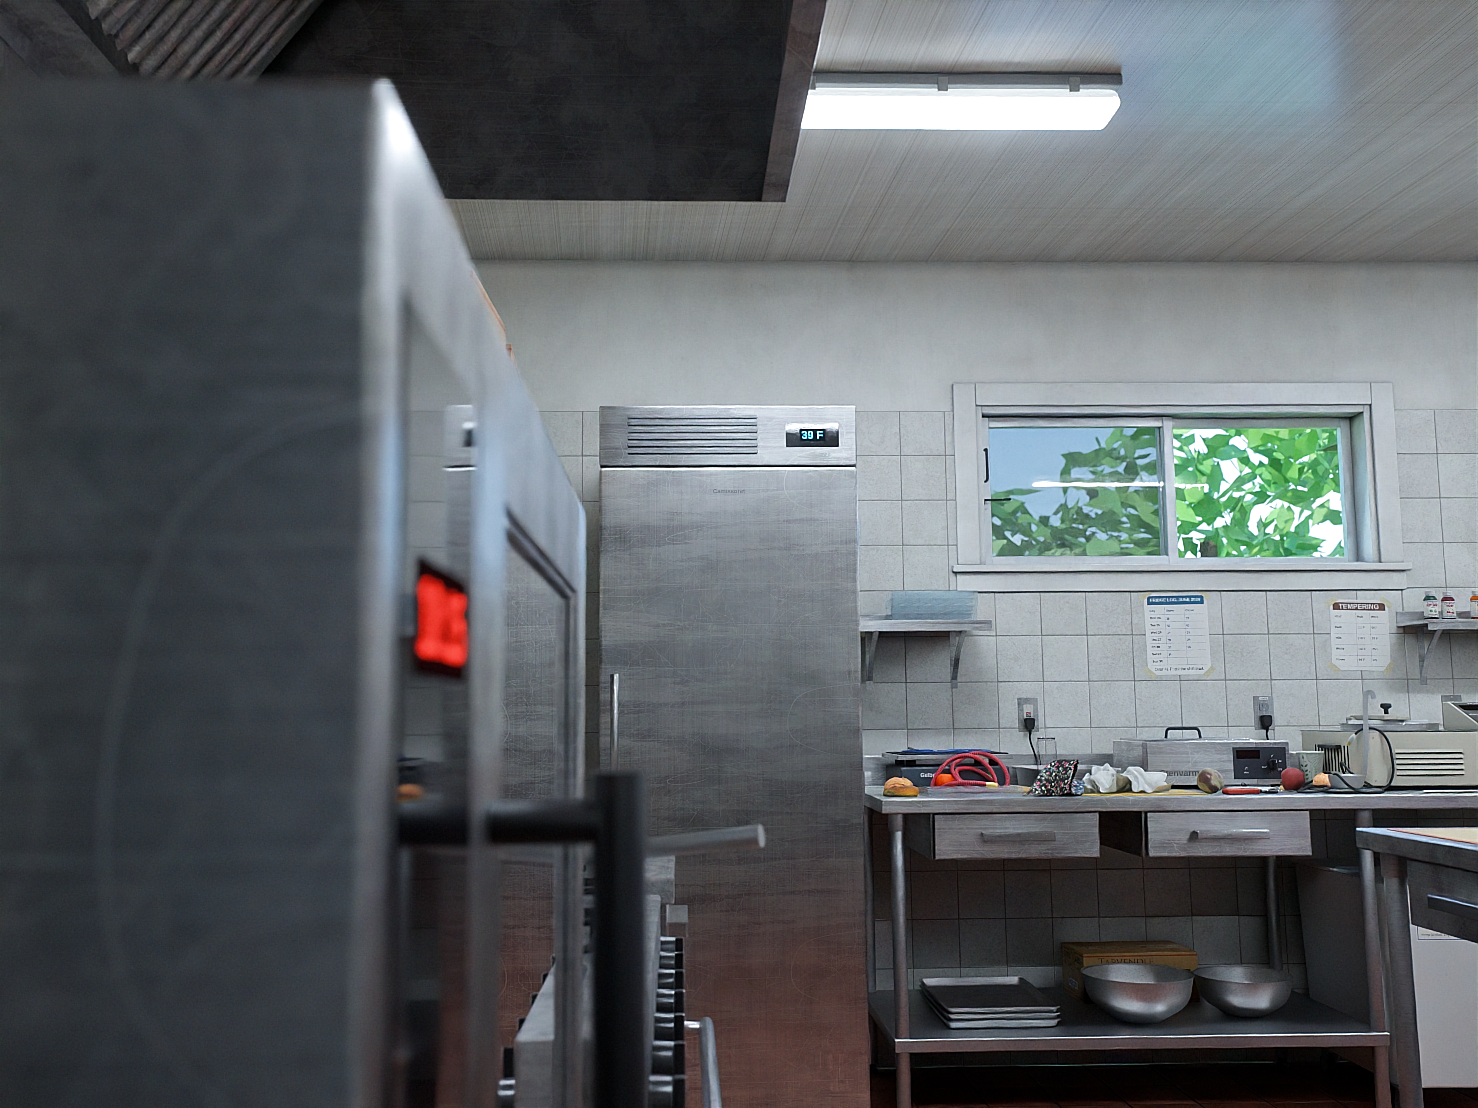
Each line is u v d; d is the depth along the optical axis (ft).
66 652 1.114
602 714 12.415
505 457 1.961
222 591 1.125
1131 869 15.230
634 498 12.652
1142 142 12.703
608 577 12.558
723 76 7.375
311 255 1.160
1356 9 10.387
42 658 1.112
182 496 1.132
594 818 1.767
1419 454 15.917
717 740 12.432
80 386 1.139
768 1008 12.184
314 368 1.149
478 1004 1.676
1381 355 16.043
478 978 1.676
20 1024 1.080
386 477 1.158
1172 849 12.856
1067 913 15.143
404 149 1.247
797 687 12.519
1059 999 14.312
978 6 10.236
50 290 1.147
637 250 15.448
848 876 12.346
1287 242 15.467
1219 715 15.468
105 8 5.854
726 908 12.267
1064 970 14.722
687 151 7.319
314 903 1.100
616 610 12.526
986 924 15.090
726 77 7.375
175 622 1.120
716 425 12.776
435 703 1.363
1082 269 16.005
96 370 1.141
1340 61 11.203
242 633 1.121
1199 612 15.586
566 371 15.597
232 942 1.094
